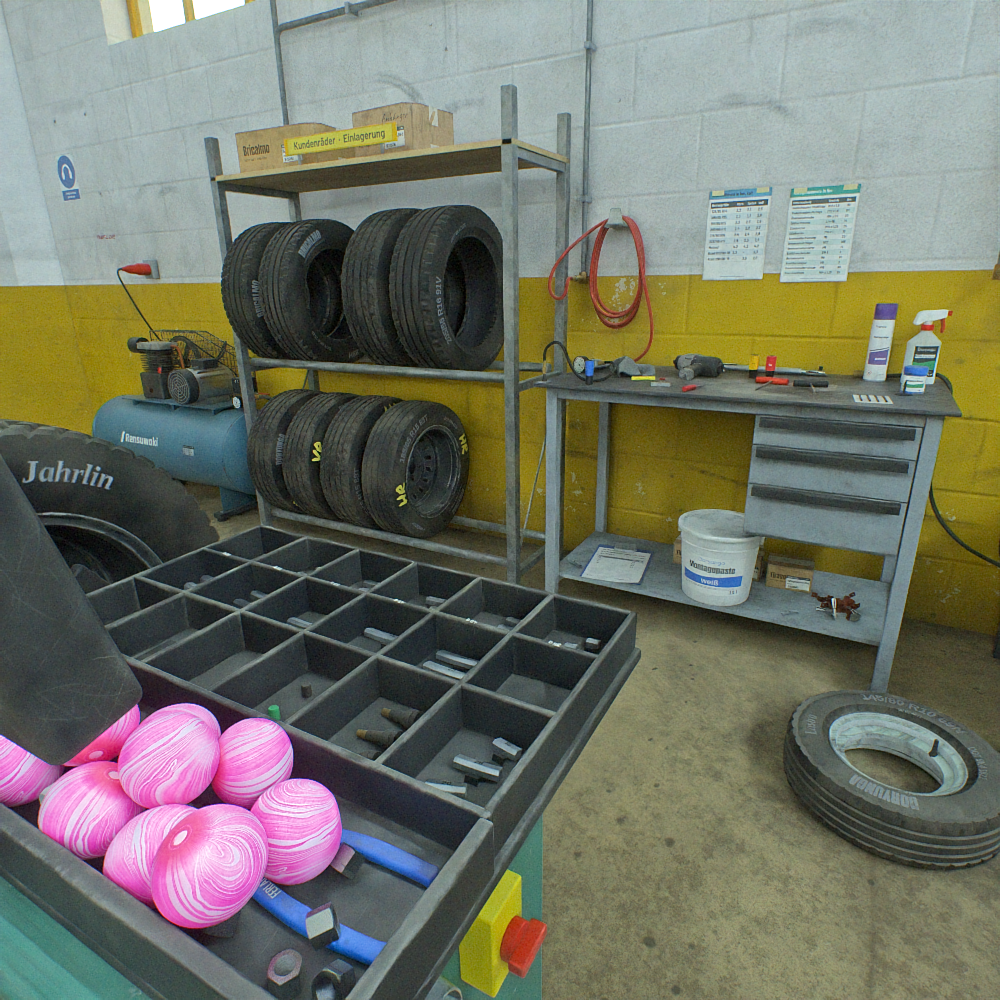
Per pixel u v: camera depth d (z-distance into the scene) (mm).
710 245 2346
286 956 384
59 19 3641
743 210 2262
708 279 2383
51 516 829
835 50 2014
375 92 2822
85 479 842
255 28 3026
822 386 1995
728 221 2295
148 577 831
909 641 2242
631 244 2484
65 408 4552
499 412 2993
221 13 3094
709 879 1368
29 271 4244
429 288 2238
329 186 2870
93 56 3596
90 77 3657
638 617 2427
